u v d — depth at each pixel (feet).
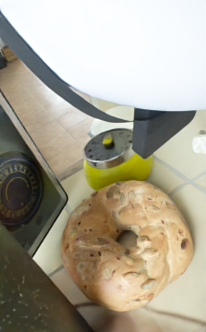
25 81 13.971
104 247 0.546
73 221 0.630
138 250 0.541
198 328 0.473
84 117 8.320
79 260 0.537
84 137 7.346
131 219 0.607
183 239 0.534
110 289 0.489
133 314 0.523
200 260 0.558
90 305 0.563
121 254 0.543
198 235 0.601
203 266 0.547
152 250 0.518
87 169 0.806
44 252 0.718
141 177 0.772
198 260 0.559
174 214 0.565
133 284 0.486
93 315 0.548
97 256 0.532
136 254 0.538
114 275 0.495
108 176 0.757
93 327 0.531
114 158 0.735
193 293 0.515
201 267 0.546
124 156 0.741
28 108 10.695
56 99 10.401
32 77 14.108
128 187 0.647
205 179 0.720
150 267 0.502
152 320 0.504
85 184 0.879
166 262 0.512
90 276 0.510
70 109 9.184
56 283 0.633
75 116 8.608
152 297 0.490
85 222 0.622
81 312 0.561
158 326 0.492
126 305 0.499
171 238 0.532
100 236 0.598
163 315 0.504
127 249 0.582
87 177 0.822
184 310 0.499
